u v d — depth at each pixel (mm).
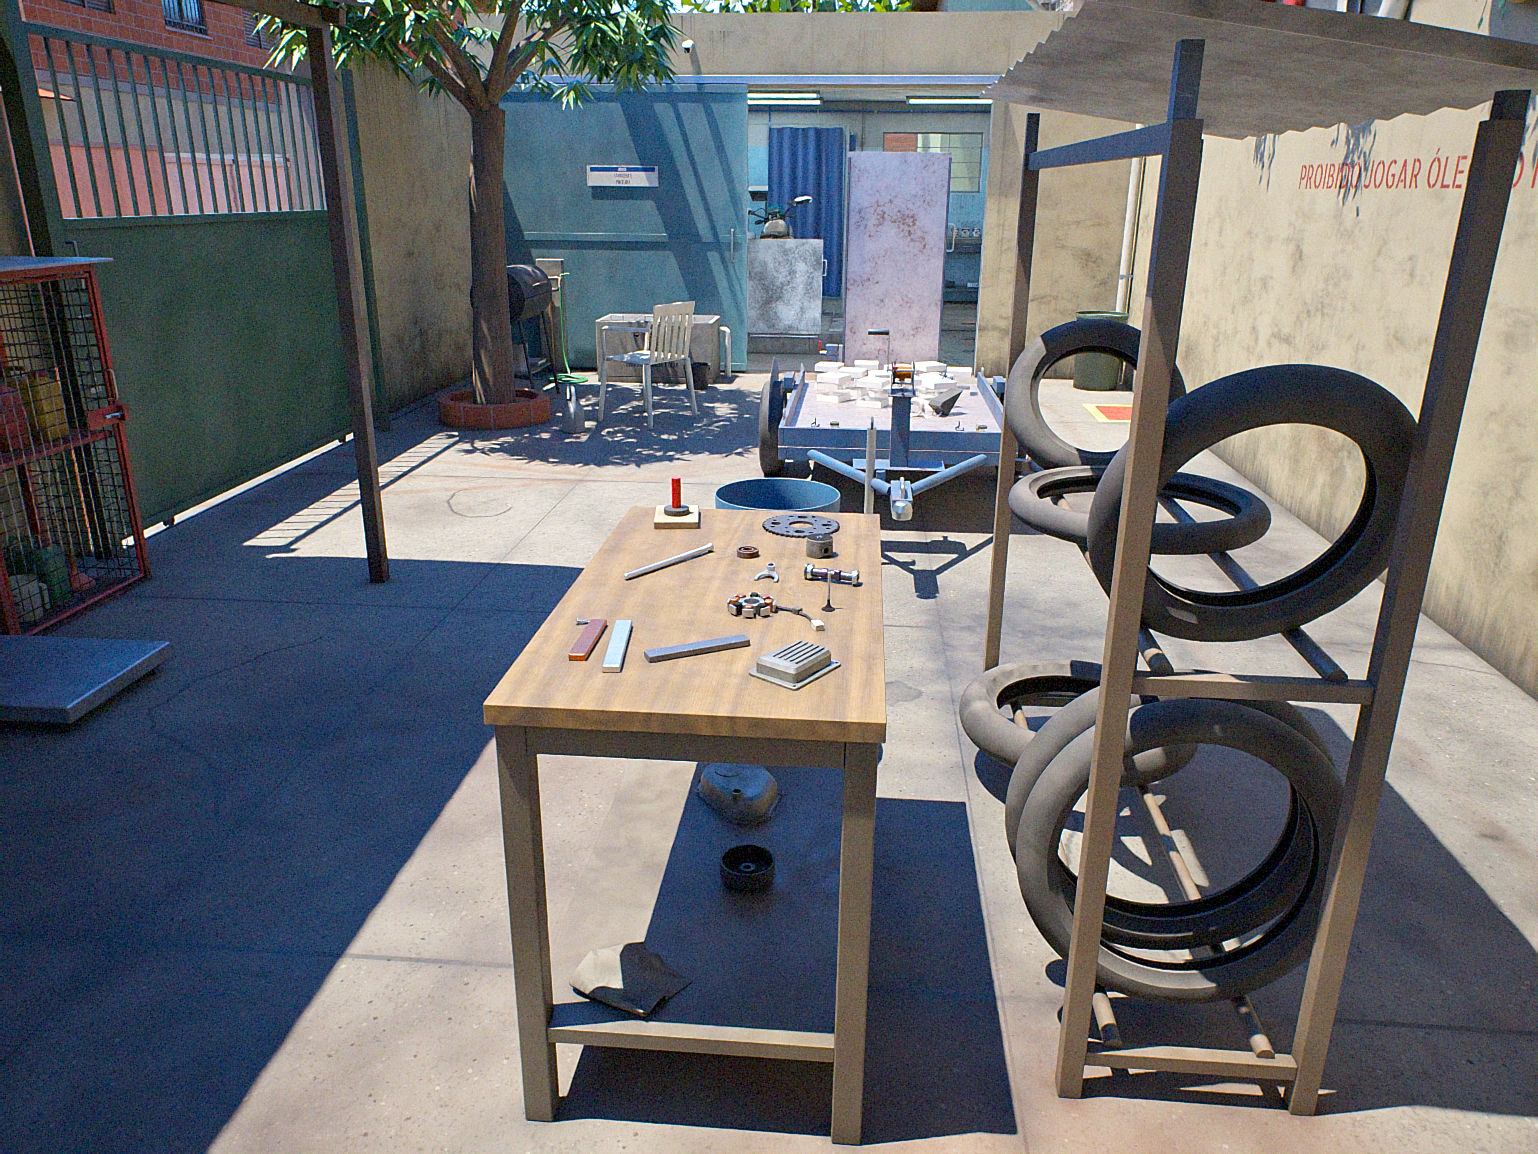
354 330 4193
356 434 4326
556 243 9494
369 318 7070
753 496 4187
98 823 2811
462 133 9098
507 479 6143
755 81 8944
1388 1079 2035
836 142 13527
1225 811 2908
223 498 5723
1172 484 2669
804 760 1652
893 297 6758
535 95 9124
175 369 5226
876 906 2510
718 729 1638
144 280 4980
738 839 2402
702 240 9376
